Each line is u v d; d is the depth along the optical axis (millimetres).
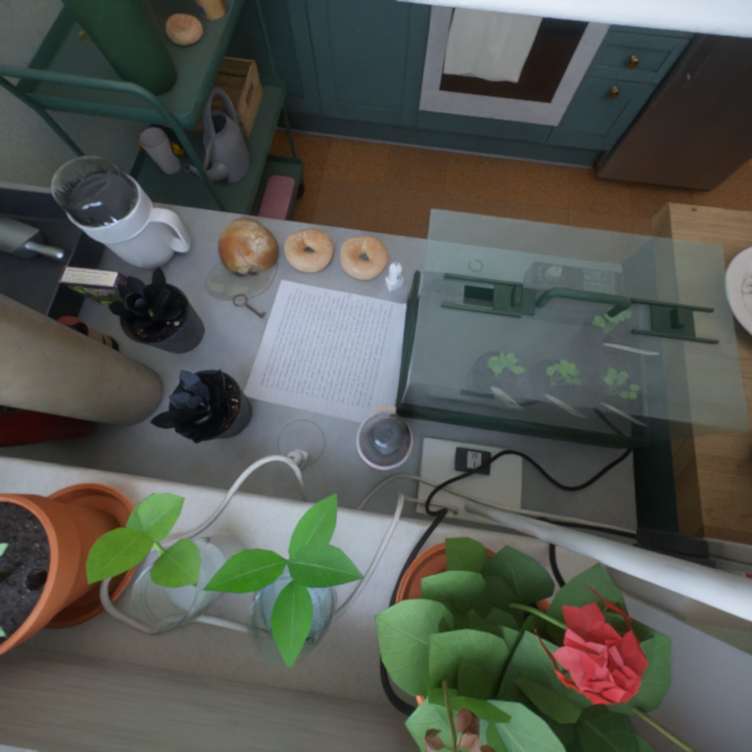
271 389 560
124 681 273
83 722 229
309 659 333
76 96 819
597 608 141
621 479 528
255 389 558
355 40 1352
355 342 583
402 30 1300
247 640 337
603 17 96
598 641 135
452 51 1245
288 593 234
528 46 1199
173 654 333
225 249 573
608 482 526
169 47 868
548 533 259
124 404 479
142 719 238
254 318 595
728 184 1754
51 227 636
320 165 1760
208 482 519
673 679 261
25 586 268
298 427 544
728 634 249
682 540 310
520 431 513
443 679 178
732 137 1446
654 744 269
